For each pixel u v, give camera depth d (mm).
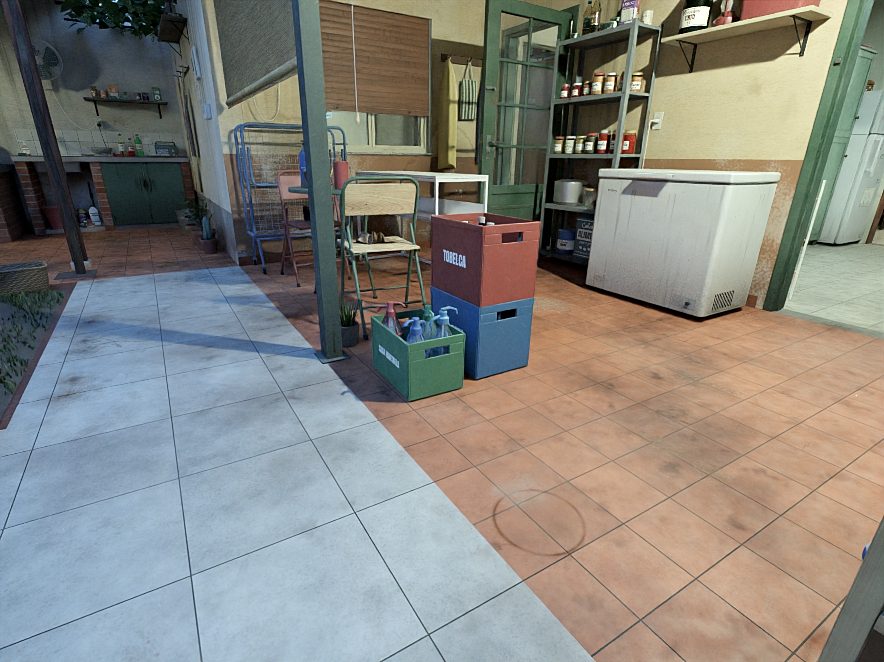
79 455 1475
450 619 965
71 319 2687
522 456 1498
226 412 1733
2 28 5192
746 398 1882
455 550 1135
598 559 1114
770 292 2960
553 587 1040
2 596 1002
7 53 5272
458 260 1954
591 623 960
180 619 958
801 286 3601
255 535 1172
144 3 4553
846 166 5100
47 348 2282
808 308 3058
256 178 3569
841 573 1084
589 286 3525
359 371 2078
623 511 1268
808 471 1441
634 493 1337
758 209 2671
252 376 2019
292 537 1168
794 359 2262
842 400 1876
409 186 2480
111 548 1128
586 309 2981
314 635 929
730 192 2474
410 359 1751
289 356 2225
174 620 955
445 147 4632
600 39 3524
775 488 1364
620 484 1373
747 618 974
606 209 3148
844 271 4119
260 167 3886
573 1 3839
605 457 1498
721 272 2677
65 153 5789
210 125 4025
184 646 905
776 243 2890
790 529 1212
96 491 1318
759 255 2984
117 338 2417
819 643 925
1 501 1276
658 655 899
